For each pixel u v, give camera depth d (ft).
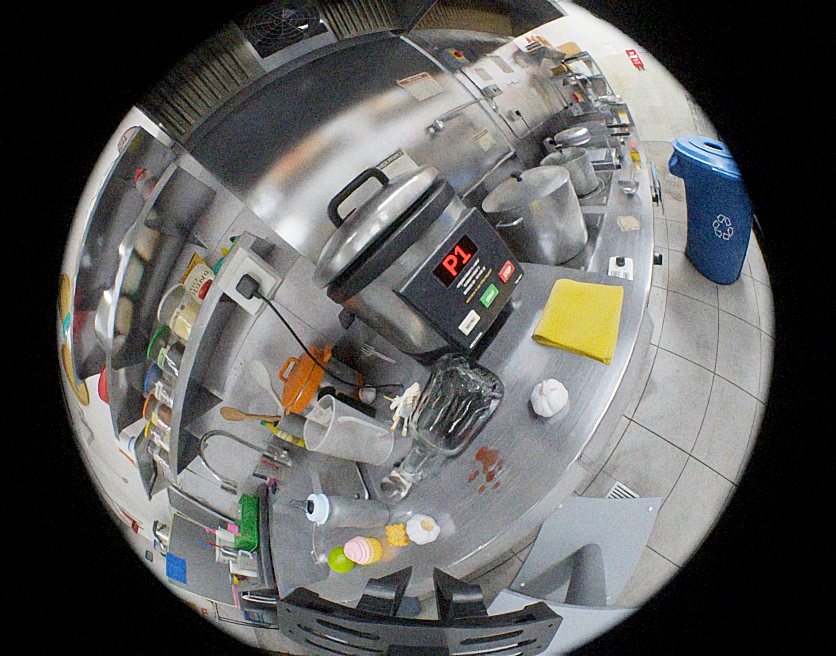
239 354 1.824
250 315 1.796
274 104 0.999
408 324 1.151
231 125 0.862
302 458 1.948
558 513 1.582
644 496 0.804
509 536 0.592
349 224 0.873
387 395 1.623
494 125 2.271
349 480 1.205
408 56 1.224
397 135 1.798
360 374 2.093
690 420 0.757
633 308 0.640
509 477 0.688
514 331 1.153
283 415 1.778
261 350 1.948
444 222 0.914
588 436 0.559
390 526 0.818
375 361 2.080
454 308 0.990
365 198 1.946
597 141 1.749
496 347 1.184
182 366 0.843
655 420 1.293
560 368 0.827
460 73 1.625
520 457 0.717
